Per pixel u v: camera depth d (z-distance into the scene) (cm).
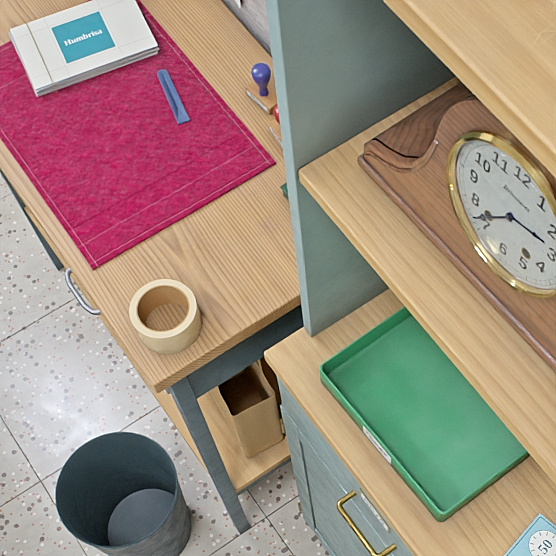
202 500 212.9
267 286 129.9
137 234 132.9
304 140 89.1
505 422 83.0
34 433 219.8
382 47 85.0
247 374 194.3
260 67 135.5
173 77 143.6
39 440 219.1
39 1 150.5
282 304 128.8
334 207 90.4
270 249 132.2
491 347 84.4
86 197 135.5
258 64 135.9
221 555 208.0
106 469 198.0
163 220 133.8
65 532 210.6
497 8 56.1
